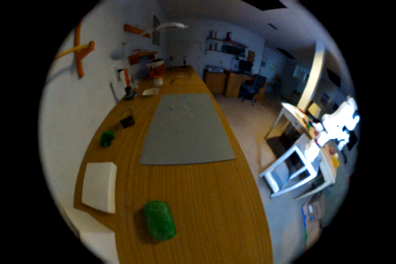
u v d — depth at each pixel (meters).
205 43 1.900
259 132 1.627
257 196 0.161
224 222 0.126
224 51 2.105
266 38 1.560
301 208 0.465
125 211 0.113
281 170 0.805
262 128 1.720
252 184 0.185
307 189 0.649
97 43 0.122
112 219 0.083
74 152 0.123
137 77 0.716
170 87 0.577
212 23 1.431
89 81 0.185
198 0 0.509
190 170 0.212
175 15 1.078
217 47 1.878
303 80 2.227
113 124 0.303
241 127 1.692
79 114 0.160
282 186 0.689
